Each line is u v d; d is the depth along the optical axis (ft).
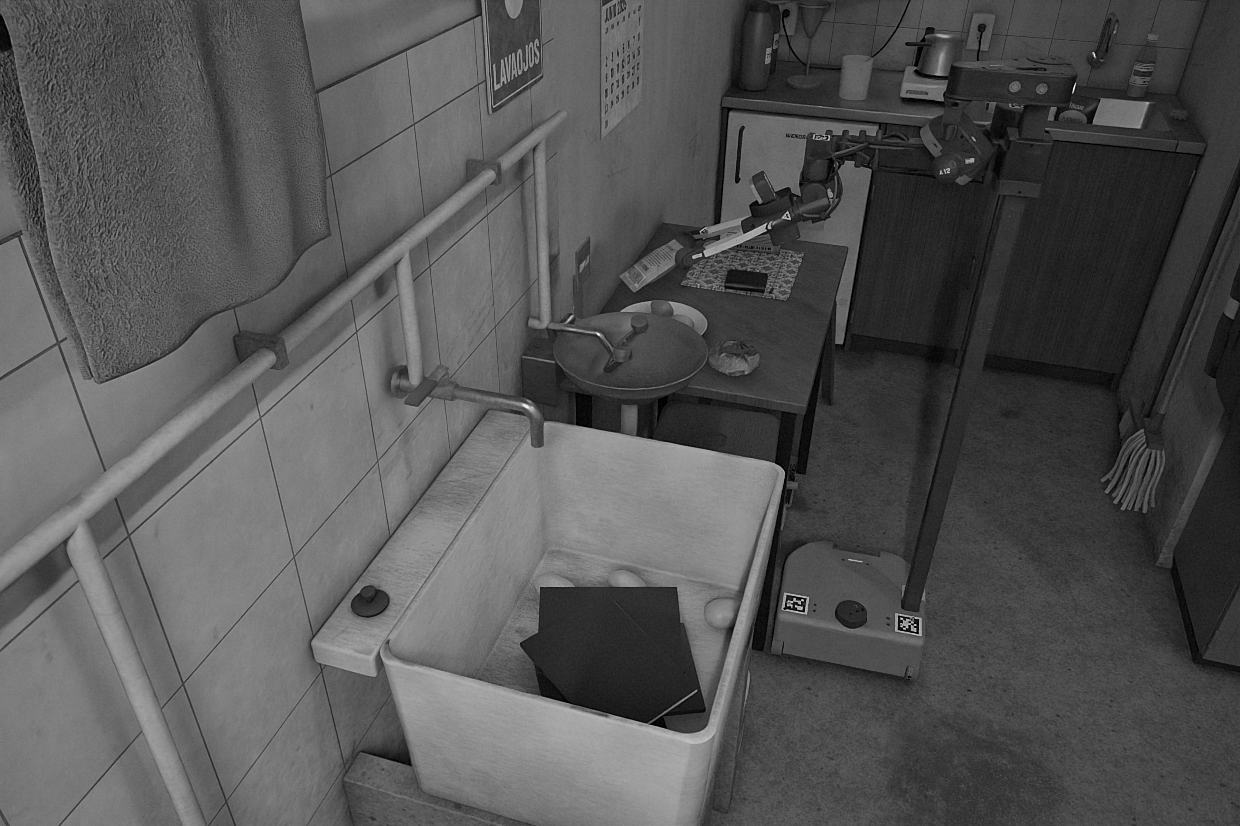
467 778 4.161
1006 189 5.415
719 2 9.499
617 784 3.837
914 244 10.716
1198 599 7.688
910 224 10.608
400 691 3.918
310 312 3.303
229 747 3.513
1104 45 10.447
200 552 3.154
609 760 3.756
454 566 4.419
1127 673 7.546
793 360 6.723
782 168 10.694
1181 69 10.579
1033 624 7.971
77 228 1.882
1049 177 9.916
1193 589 7.830
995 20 10.857
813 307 7.400
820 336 7.017
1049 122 9.793
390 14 3.741
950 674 7.513
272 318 3.308
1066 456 9.964
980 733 7.052
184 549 3.074
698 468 5.107
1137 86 10.527
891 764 6.820
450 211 4.147
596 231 6.869
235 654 3.447
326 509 3.881
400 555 4.348
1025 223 10.237
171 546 3.011
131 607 2.885
